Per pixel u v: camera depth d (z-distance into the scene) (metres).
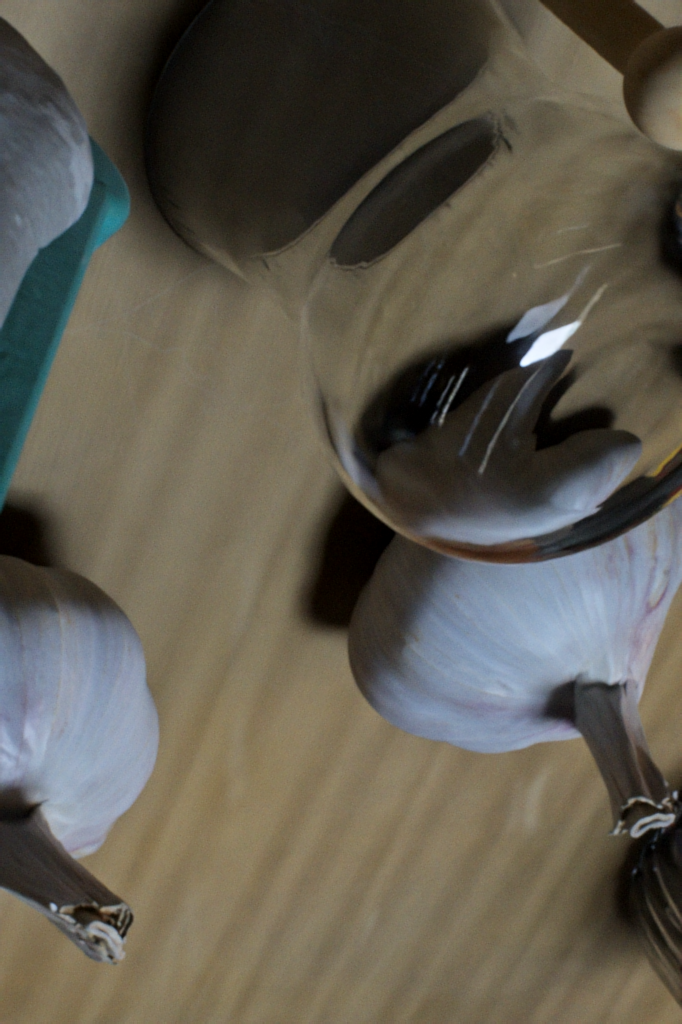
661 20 0.387
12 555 0.394
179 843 0.464
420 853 0.506
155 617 0.420
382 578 0.416
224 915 0.487
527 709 0.412
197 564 0.417
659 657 0.502
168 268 0.371
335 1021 0.533
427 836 0.503
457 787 0.497
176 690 0.435
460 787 0.497
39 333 0.056
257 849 0.478
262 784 0.465
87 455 0.388
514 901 0.536
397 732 0.475
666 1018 0.608
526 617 0.401
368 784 0.481
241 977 0.504
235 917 0.489
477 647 0.404
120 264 0.366
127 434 0.389
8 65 0.062
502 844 0.519
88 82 0.342
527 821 0.518
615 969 0.579
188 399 0.391
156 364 0.383
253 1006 0.513
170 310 0.377
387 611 0.412
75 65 0.339
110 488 0.395
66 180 0.062
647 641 0.416
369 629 0.421
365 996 0.532
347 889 0.502
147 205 0.361
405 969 0.533
